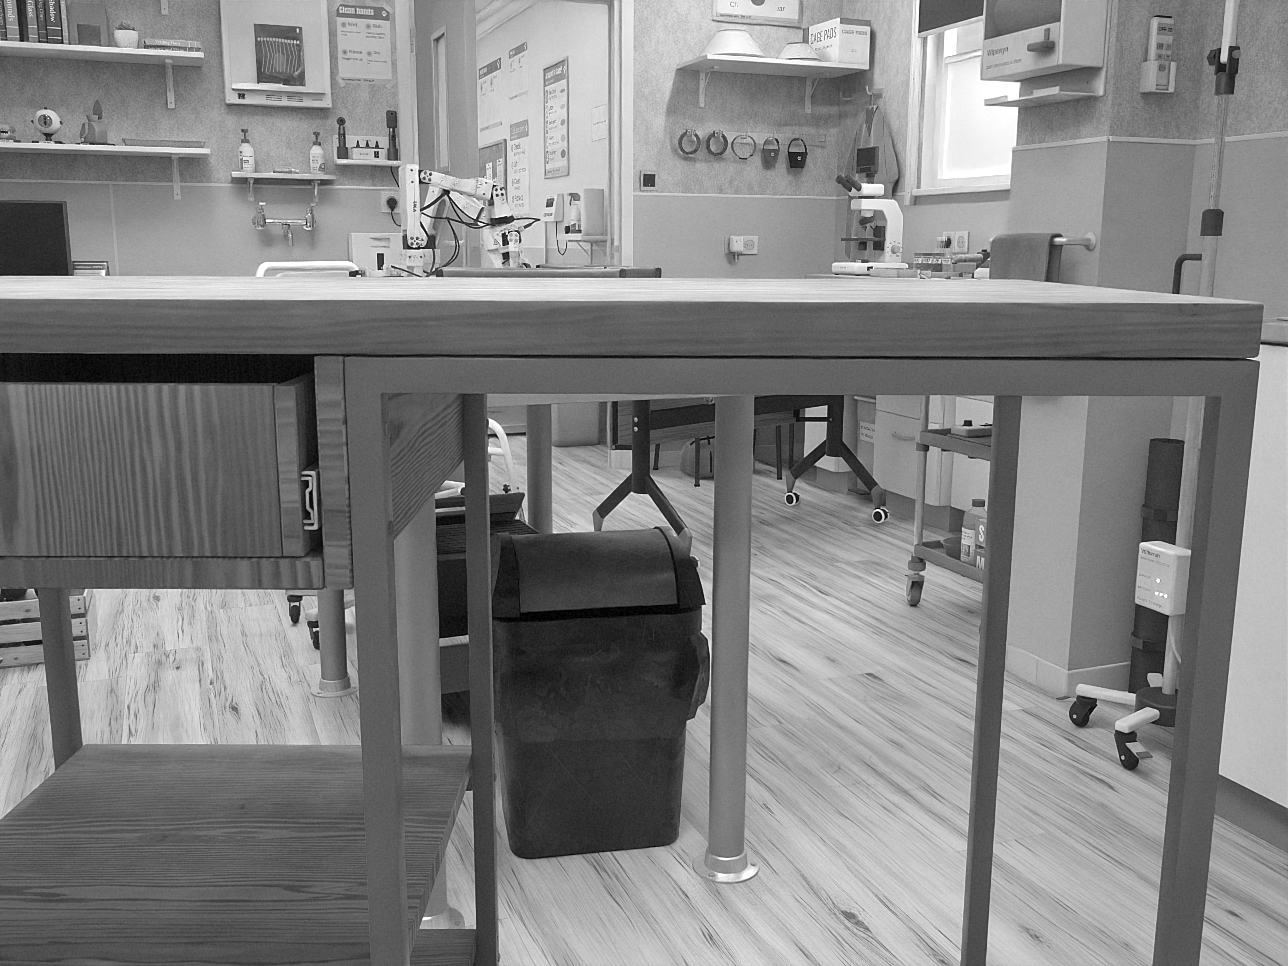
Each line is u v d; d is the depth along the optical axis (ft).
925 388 2.498
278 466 2.523
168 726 8.529
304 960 3.067
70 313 2.471
